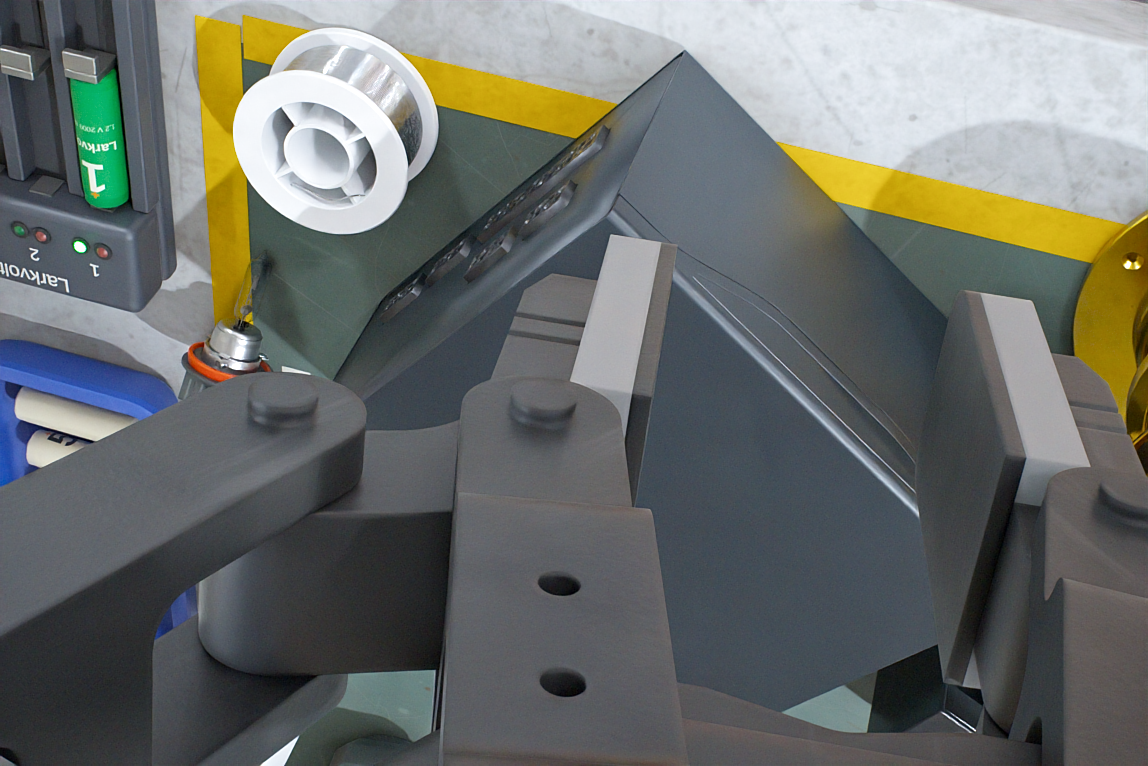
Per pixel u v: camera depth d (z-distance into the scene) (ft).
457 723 0.259
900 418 1.451
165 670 0.389
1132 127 1.435
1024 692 0.343
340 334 1.861
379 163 1.568
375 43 1.584
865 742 0.304
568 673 0.276
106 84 1.629
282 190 1.623
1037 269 1.552
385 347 1.602
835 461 1.394
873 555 1.451
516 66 1.571
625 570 0.305
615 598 0.296
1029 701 0.331
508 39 1.555
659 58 1.522
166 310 1.916
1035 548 0.384
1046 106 1.445
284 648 0.386
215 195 1.780
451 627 0.282
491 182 1.666
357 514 0.373
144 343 1.962
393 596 0.386
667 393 1.398
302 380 0.383
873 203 1.555
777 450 1.404
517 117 1.606
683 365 1.373
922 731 1.802
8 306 1.988
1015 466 0.412
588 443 0.382
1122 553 0.367
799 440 1.390
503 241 1.484
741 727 0.304
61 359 1.974
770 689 1.604
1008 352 0.469
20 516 0.326
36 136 1.747
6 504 0.329
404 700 2.273
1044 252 1.538
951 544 0.463
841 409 1.391
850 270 1.515
